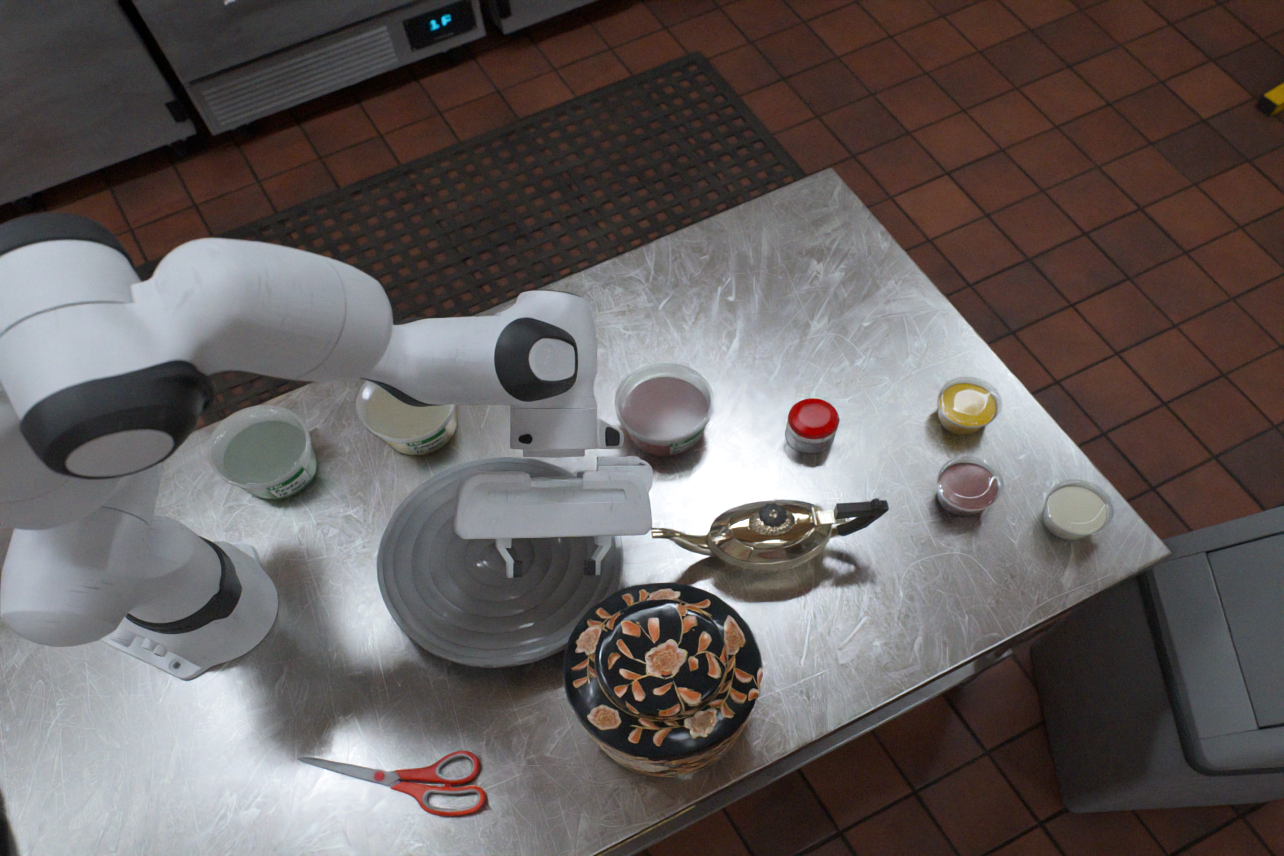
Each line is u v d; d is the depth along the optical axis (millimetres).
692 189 2780
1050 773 2140
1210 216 2716
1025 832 2097
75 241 814
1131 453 2438
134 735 1322
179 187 2822
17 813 1285
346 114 2920
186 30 2421
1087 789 1969
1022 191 2762
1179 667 1580
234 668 1356
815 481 1450
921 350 1535
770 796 2132
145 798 1289
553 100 2926
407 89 2954
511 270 2682
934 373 1518
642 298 1582
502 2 2751
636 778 1288
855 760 2159
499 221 2748
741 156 2823
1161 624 1627
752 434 1483
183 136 2713
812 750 1898
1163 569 1632
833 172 1676
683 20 3048
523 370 1081
